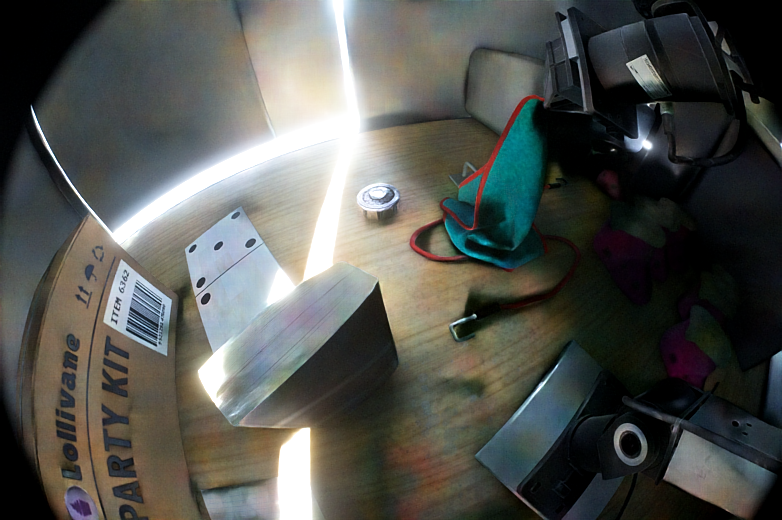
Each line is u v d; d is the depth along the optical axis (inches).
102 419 3.87
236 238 11.78
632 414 4.45
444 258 13.59
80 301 4.38
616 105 4.00
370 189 15.93
